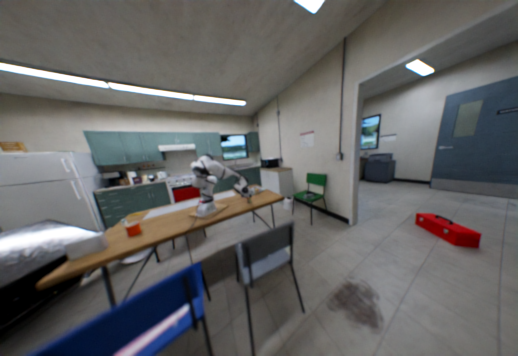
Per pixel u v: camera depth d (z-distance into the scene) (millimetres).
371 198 2816
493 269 1261
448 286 1133
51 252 1133
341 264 1356
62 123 2564
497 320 952
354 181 1840
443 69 2938
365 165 3927
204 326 720
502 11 945
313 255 1489
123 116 2912
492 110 2399
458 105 2633
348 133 1779
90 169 2492
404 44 1270
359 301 1048
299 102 2460
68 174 2185
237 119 4176
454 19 1067
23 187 2028
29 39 1425
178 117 3390
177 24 1291
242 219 2449
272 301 1088
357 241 1645
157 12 1191
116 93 2387
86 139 2495
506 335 893
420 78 3188
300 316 984
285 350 841
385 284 1155
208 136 3498
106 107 2788
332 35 1601
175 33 1372
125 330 505
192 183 1217
